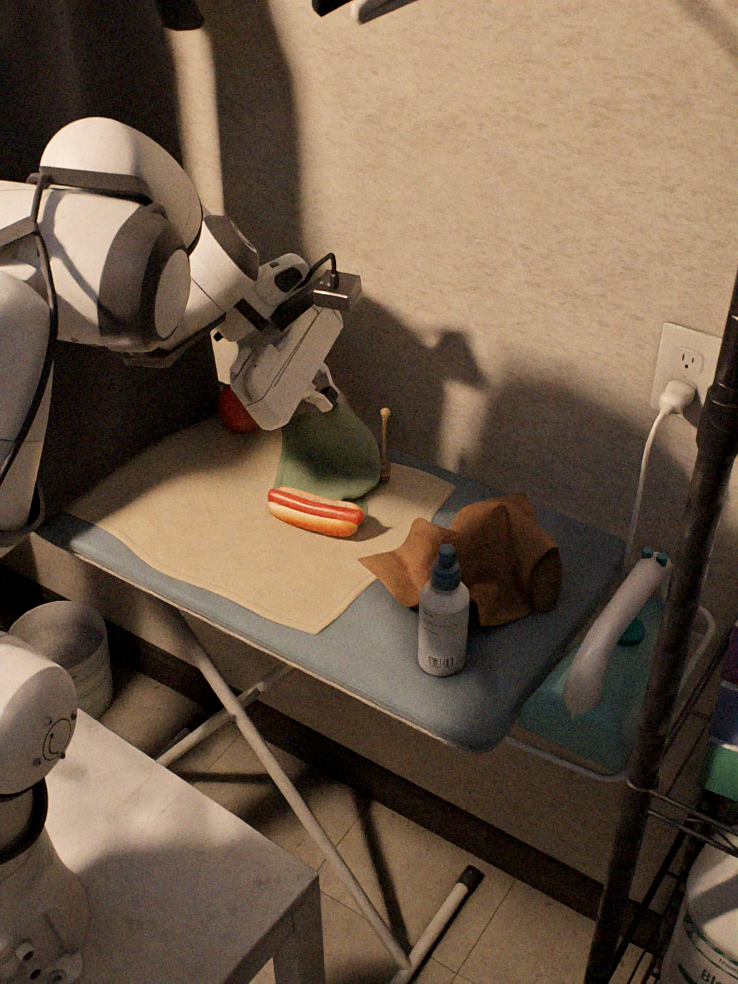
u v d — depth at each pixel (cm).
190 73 147.6
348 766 216.7
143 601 228.5
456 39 124.0
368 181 141.0
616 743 113.8
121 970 102.8
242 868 110.6
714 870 117.2
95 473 148.2
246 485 150.9
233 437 158.8
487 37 121.9
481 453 155.1
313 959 117.5
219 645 221.2
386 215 142.3
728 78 110.2
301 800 180.4
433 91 129.1
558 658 128.7
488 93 125.4
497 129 127.1
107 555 140.9
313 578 137.3
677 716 108.1
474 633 130.2
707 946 116.7
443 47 125.4
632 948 194.9
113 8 124.0
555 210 128.6
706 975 119.1
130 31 126.4
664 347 129.6
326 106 138.4
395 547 141.3
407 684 124.5
